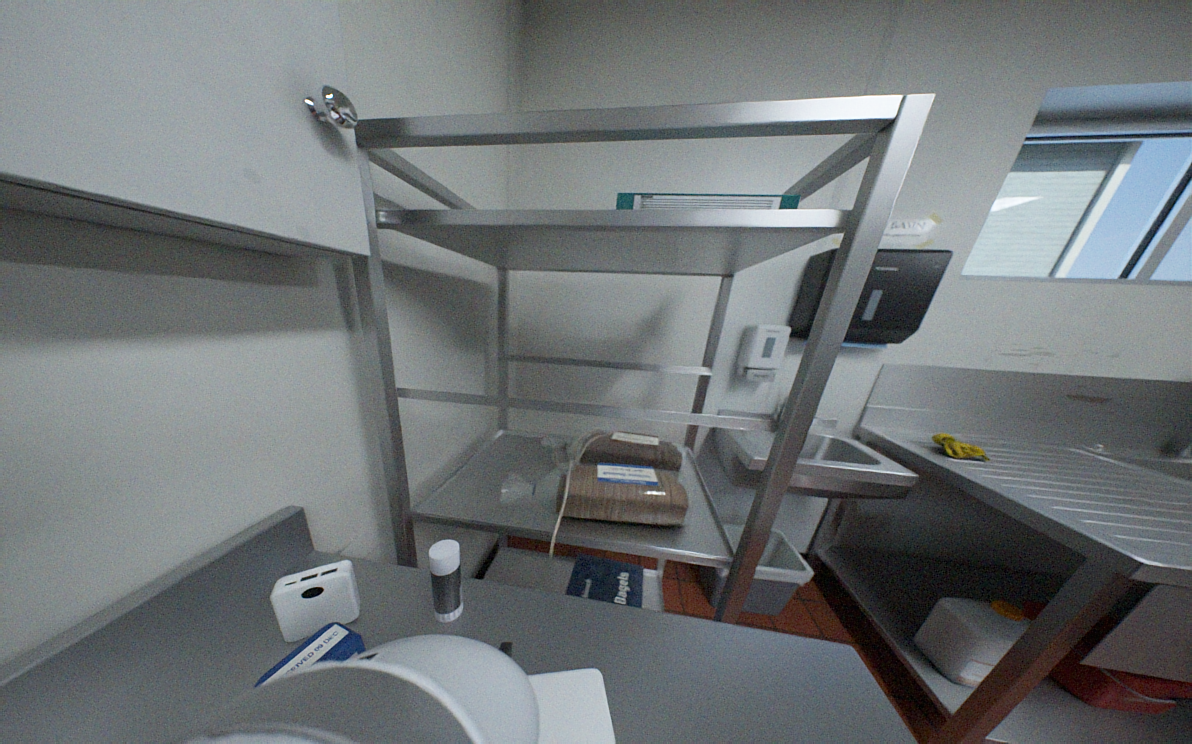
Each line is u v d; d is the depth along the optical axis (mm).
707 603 1162
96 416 260
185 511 323
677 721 274
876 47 812
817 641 349
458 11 630
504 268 815
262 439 385
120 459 275
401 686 65
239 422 359
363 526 569
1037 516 626
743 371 1071
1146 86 769
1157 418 974
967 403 1045
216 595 334
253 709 56
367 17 443
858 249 319
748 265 602
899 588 1082
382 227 432
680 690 297
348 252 334
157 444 297
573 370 1233
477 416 974
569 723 256
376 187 497
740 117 300
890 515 1220
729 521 1342
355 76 438
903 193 899
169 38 193
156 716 261
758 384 1138
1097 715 745
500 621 355
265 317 370
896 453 954
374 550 605
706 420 429
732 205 391
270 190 255
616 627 354
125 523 284
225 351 338
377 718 56
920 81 820
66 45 160
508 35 836
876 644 1041
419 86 556
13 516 229
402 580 401
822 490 877
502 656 103
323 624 330
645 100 923
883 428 1095
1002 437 1051
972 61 793
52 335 235
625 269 732
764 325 993
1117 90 785
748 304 1057
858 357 1056
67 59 161
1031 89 793
